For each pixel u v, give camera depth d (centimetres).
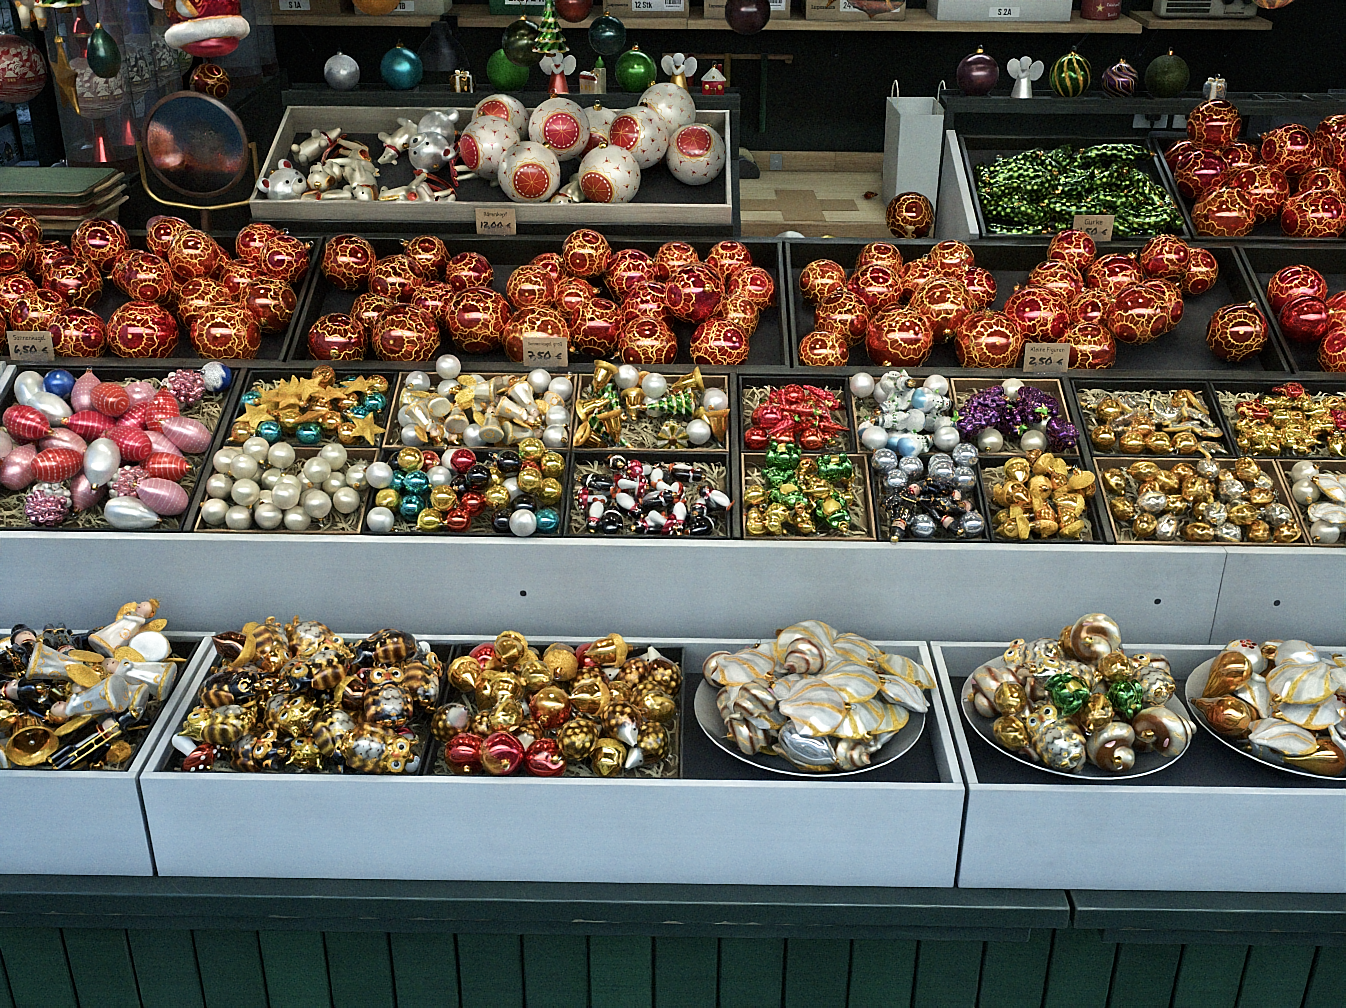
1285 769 127.8
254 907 129.2
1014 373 164.5
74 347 165.8
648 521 146.9
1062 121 366.8
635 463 152.1
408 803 126.8
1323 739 129.6
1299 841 127.4
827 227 328.9
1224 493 149.5
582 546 144.4
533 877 130.3
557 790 125.9
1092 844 127.8
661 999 170.3
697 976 168.6
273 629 138.9
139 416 156.3
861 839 127.9
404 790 126.2
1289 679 131.2
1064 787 125.7
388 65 201.8
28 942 167.8
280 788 126.2
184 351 173.2
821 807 126.4
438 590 146.8
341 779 125.9
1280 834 127.1
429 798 126.5
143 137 195.3
